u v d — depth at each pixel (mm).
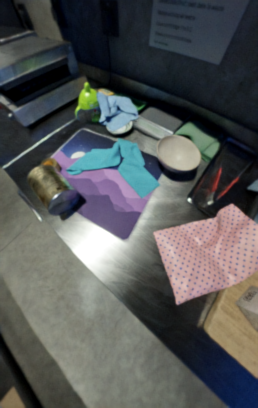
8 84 353
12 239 1157
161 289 255
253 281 241
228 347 199
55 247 1128
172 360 798
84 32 498
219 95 377
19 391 672
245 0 227
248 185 354
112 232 303
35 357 806
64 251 1114
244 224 265
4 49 383
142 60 445
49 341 845
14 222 1228
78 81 497
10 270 1044
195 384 742
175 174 375
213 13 266
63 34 566
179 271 247
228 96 364
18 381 701
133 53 446
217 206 327
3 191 1383
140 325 887
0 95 446
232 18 254
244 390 186
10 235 1173
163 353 815
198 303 242
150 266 274
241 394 184
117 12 378
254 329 207
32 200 344
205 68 352
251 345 199
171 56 383
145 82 501
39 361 797
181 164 376
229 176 368
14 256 1093
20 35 467
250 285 238
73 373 773
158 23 339
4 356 750
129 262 278
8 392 666
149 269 271
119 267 274
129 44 431
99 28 451
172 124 431
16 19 624
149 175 368
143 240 298
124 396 725
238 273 239
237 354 195
